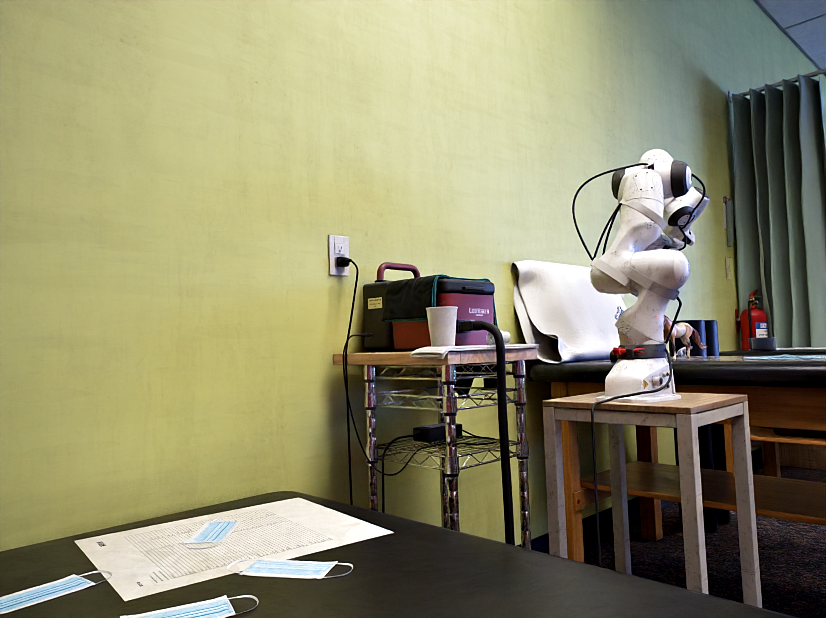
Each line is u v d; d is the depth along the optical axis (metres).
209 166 1.549
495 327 1.548
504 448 1.504
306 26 1.786
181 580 0.968
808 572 2.260
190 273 1.497
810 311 3.772
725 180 4.073
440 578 0.940
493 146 2.366
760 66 4.720
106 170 1.379
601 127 2.963
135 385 1.393
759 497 2.002
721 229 3.971
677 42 3.654
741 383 1.790
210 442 1.506
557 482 1.645
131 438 1.380
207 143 1.550
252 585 0.937
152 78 1.464
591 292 2.516
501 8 2.455
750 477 1.659
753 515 1.656
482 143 2.320
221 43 1.595
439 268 2.113
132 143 1.422
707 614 0.797
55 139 1.313
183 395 1.467
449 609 0.830
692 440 1.409
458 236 2.192
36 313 1.268
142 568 1.029
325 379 1.754
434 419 2.050
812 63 5.799
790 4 4.748
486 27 2.380
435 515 2.026
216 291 1.541
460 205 2.210
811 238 3.794
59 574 1.018
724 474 2.347
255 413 1.595
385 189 1.961
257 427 1.596
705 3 4.001
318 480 1.717
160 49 1.483
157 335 1.433
